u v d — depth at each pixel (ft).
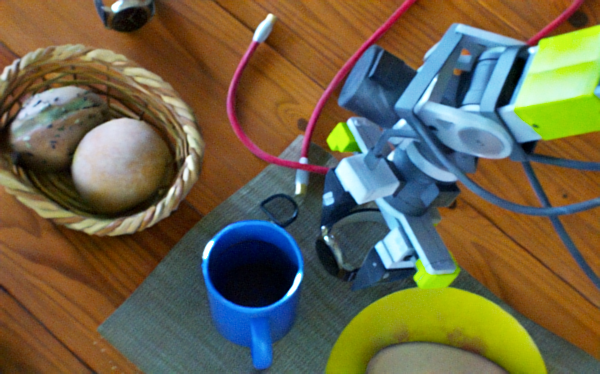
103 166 4.551
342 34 4.983
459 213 4.715
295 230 4.678
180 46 4.960
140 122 4.662
